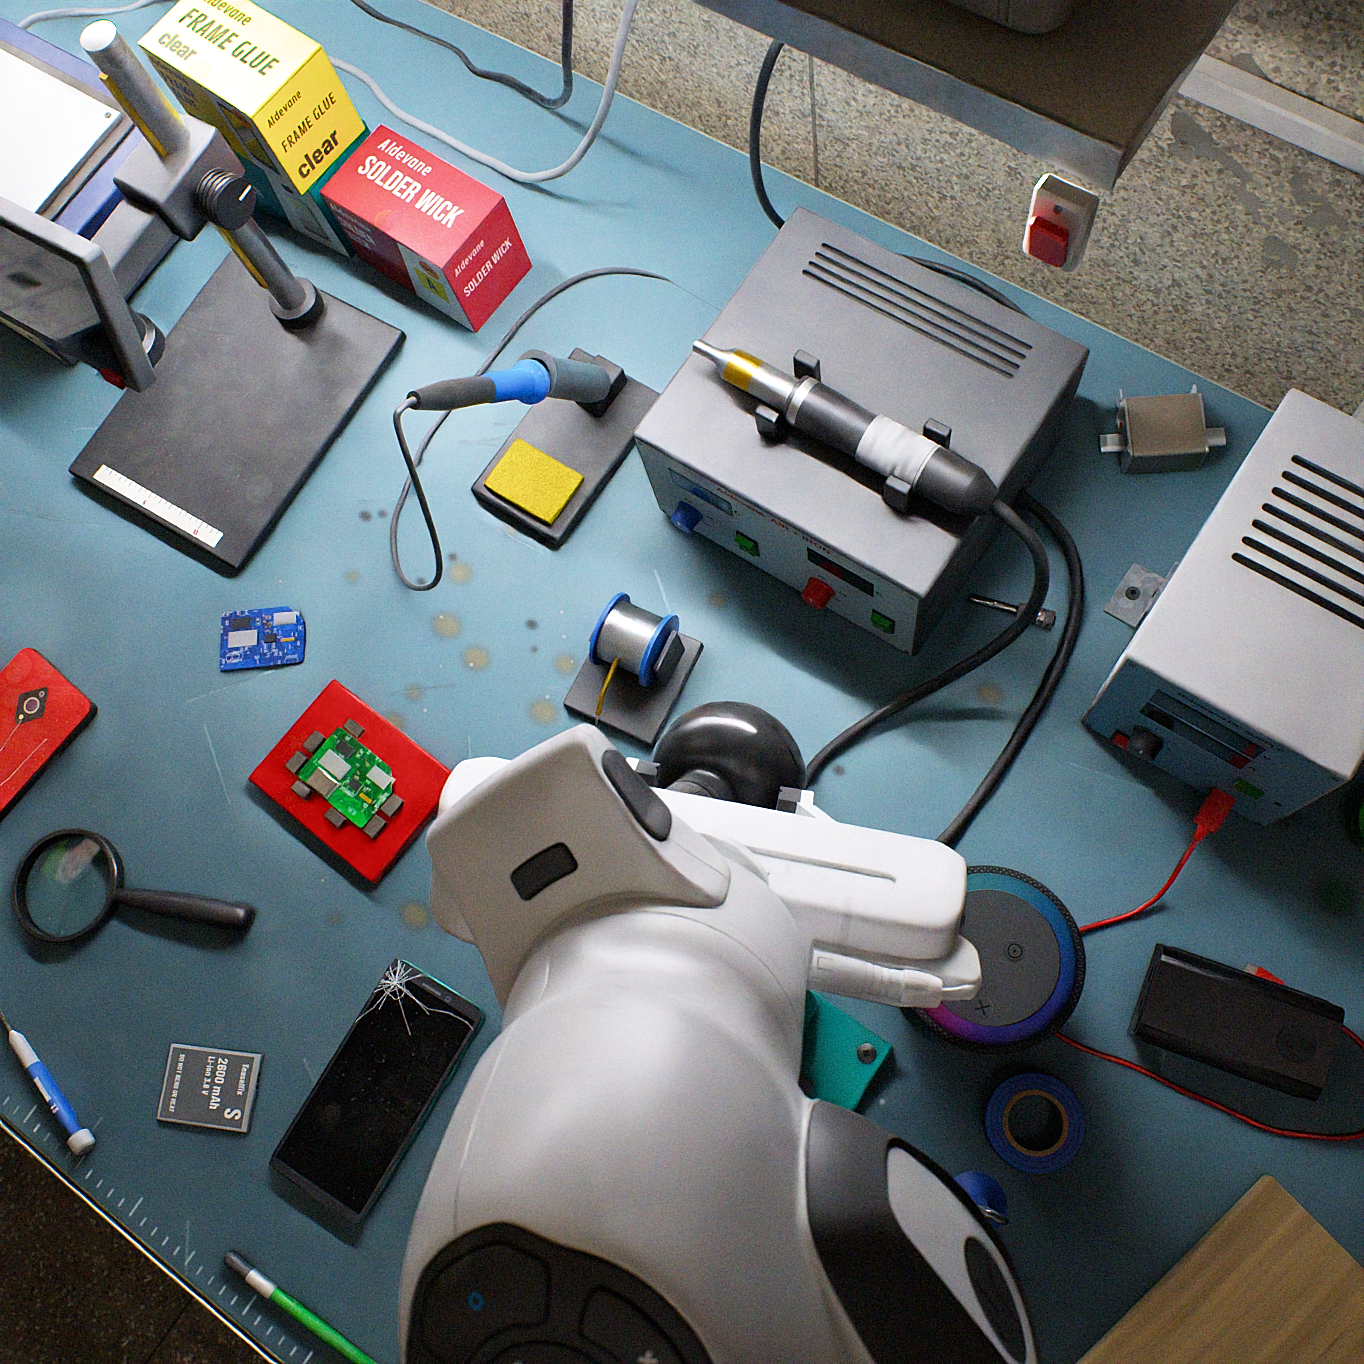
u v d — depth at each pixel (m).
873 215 0.971
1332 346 0.827
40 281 0.736
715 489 0.799
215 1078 0.846
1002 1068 0.790
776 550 0.833
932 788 0.843
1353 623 0.691
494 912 0.392
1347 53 0.632
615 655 0.840
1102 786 0.829
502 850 0.389
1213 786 0.795
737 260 0.971
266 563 0.951
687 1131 0.287
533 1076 0.301
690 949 0.356
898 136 0.907
